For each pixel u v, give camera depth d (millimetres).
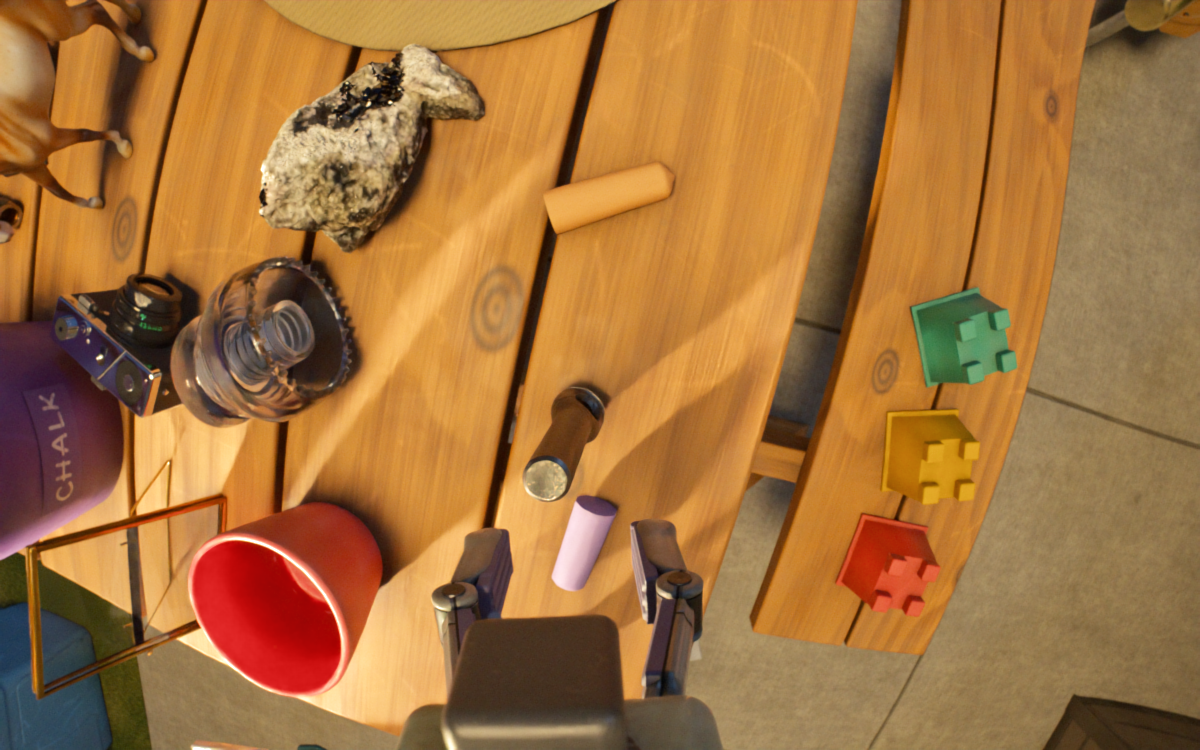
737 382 359
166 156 363
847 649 1171
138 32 348
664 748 88
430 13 329
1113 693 1148
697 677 1206
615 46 332
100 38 351
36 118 275
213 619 320
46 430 315
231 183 363
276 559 389
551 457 239
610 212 332
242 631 336
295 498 395
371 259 364
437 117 335
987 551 1113
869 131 1004
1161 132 930
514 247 356
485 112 344
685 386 362
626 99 337
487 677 78
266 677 320
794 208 340
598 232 351
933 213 612
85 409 358
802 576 692
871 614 694
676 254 350
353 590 325
